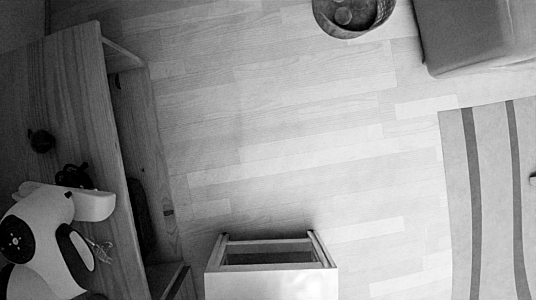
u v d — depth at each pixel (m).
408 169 1.296
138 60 1.116
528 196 1.296
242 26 1.269
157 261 1.234
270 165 1.295
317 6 1.126
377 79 1.279
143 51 1.273
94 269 0.503
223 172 1.296
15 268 0.450
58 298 0.455
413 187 1.299
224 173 1.296
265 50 1.273
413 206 1.303
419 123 1.287
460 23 0.875
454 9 0.884
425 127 1.288
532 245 1.308
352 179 1.298
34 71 0.757
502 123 1.280
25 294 0.433
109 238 0.777
